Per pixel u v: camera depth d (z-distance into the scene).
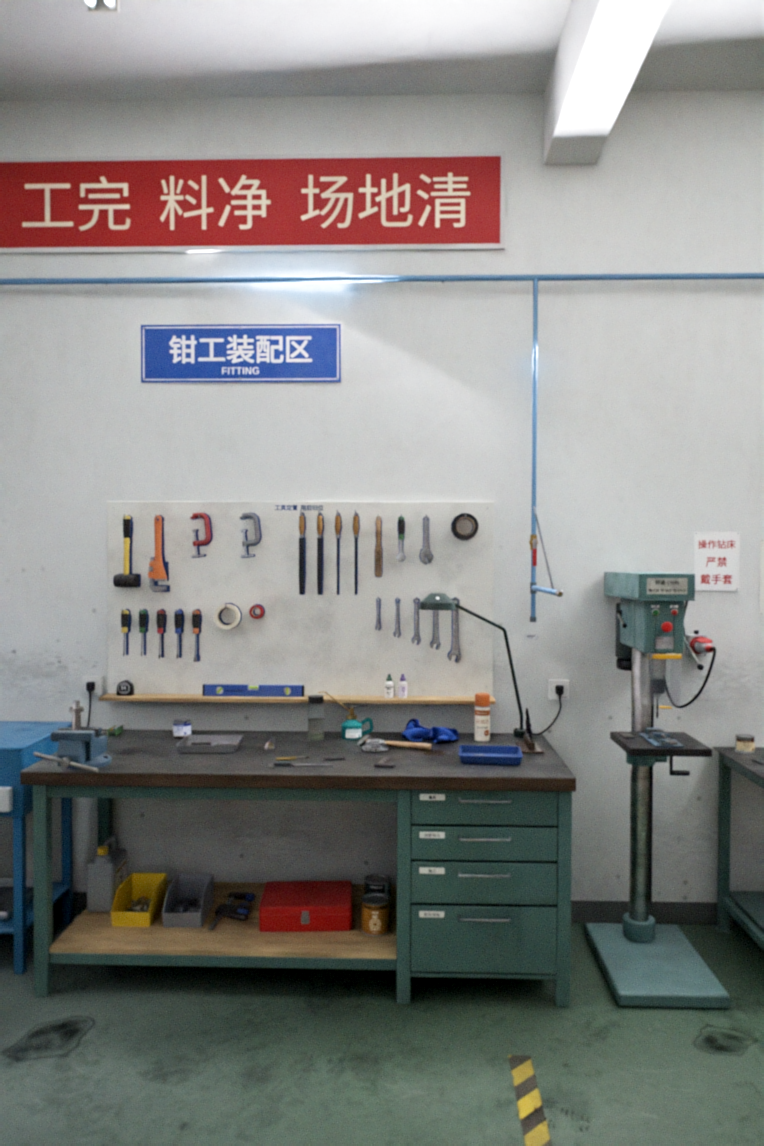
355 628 3.630
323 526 3.623
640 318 3.580
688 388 3.580
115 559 3.656
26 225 3.635
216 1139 2.272
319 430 3.635
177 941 3.072
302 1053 2.670
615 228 3.574
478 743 3.424
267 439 3.643
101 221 3.625
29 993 3.035
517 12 3.048
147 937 3.104
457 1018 2.878
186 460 3.656
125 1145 2.248
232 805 3.685
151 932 3.146
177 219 3.614
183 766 3.025
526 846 2.940
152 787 2.989
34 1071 2.572
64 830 3.602
